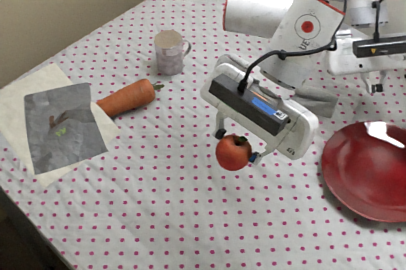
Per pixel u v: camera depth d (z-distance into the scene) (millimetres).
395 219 982
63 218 1028
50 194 1067
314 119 792
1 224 1959
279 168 1104
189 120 1198
